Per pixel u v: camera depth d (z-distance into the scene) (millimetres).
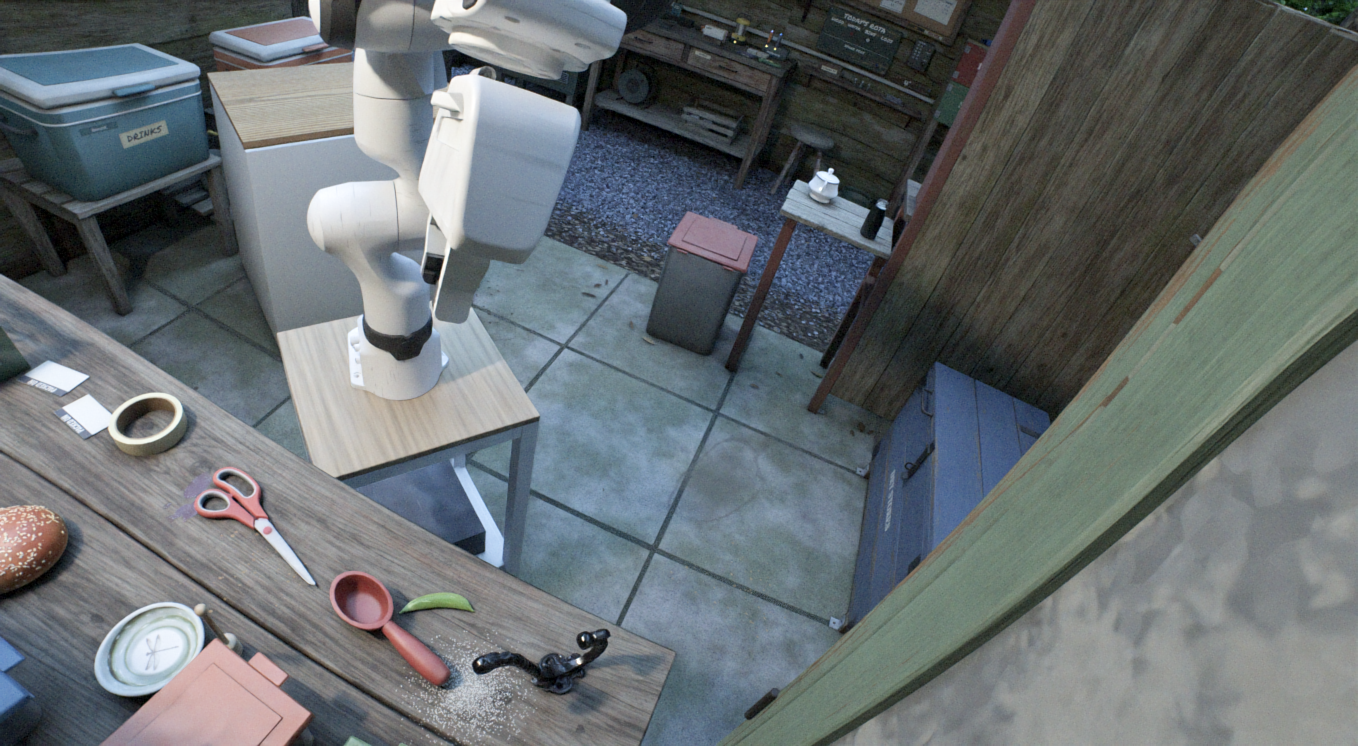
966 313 1968
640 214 3286
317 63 2183
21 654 473
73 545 553
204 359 1785
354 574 612
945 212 1801
